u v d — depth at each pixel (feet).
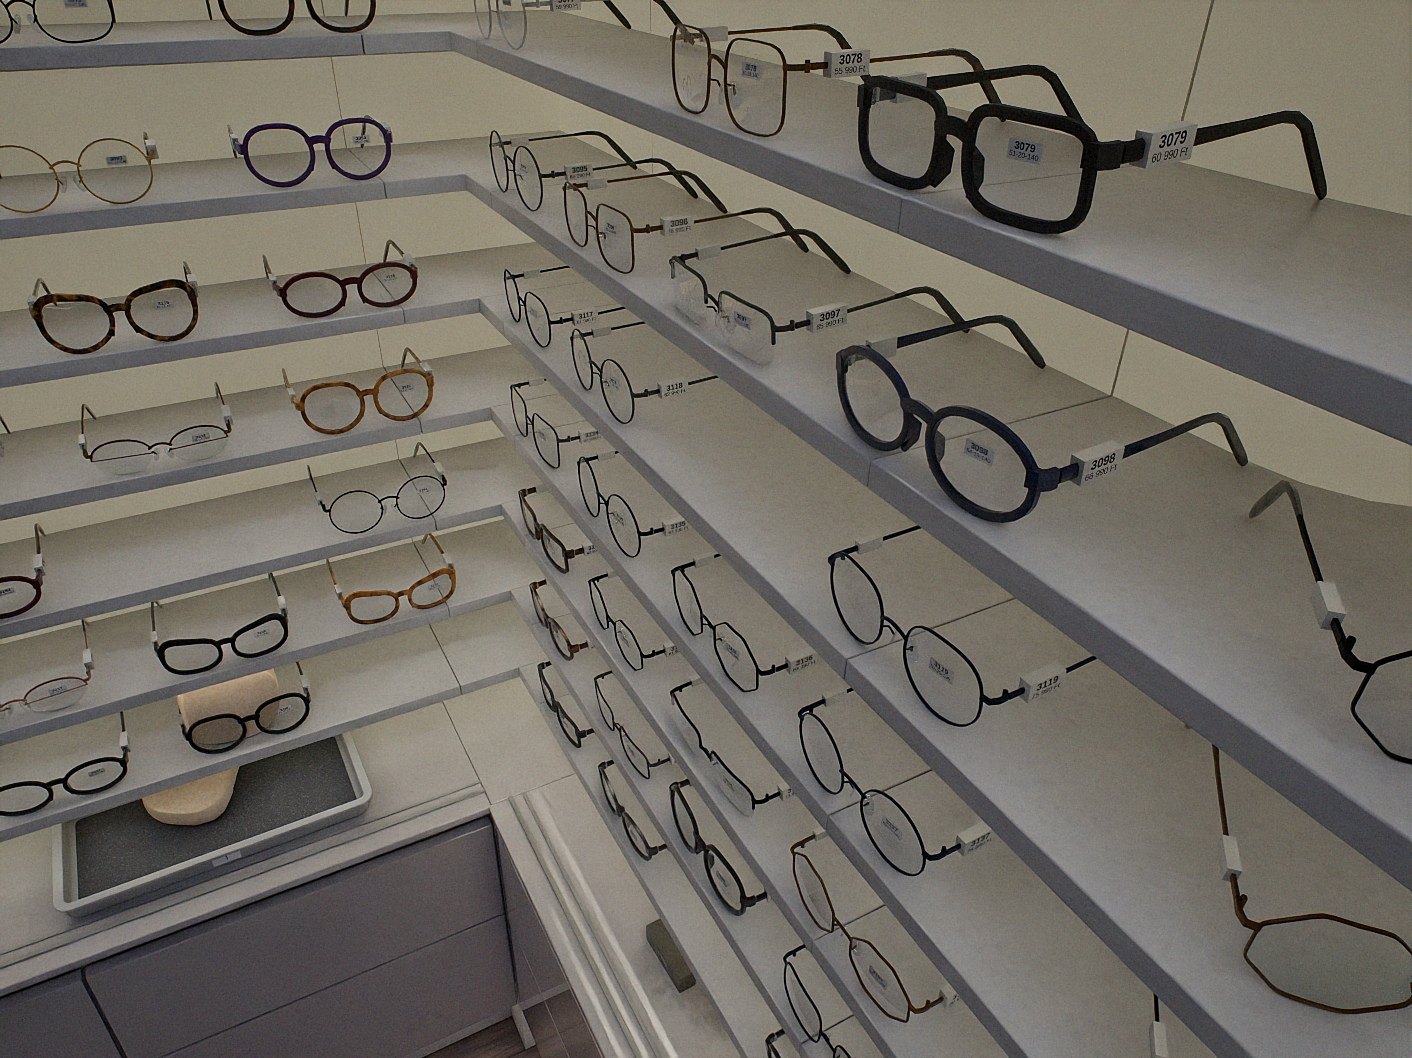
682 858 2.829
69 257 3.116
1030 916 1.762
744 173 2.623
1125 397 1.720
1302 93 1.340
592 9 3.184
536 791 4.142
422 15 3.205
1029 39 1.711
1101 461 1.294
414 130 3.424
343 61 3.221
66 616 3.126
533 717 4.516
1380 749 1.014
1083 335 1.765
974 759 1.538
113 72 2.947
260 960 3.881
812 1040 2.364
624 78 2.142
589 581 3.110
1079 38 1.623
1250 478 1.496
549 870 3.796
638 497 2.976
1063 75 1.668
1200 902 1.323
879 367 1.479
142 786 3.544
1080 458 1.283
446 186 3.055
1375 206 1.300
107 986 3.586
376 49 2.785
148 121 3.046
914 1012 1.913
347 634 3.659
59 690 3.253
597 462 3.157
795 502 2.190
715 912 2.687
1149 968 1.261
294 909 3.839
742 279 2.246
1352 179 1.311
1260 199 1.331
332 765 4.229
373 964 4.199
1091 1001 1.626
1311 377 0.892
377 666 4.113
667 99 1.924
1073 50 1.639
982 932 1.733
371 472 3.883
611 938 3.562
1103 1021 1.598
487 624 4.363
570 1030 3.723
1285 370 0.912
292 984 4.027
